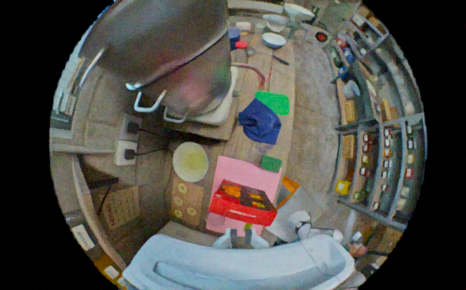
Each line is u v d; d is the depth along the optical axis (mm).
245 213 288
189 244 71
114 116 189
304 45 1410
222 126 402
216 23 88
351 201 727
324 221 1184
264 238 1214
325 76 1349
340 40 741
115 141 204
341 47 810
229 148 517
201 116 340
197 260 52
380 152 437
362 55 422
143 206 351
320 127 1297
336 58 1073
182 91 174
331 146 1273
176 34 67
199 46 105
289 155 1290
